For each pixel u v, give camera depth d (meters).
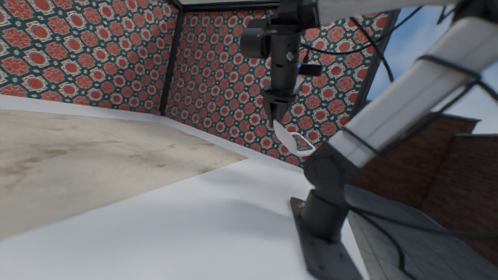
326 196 0.242
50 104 0.628
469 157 3.220
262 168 0.578
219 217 0.254
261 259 0.199
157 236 0.190
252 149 0.862
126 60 0.878
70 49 0.688
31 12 0.579
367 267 1.558
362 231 2.214
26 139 0.319
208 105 0.984
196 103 1.025
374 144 0.224
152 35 0.953
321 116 0.714
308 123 0.738
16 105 0.506
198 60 1.013
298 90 0.389
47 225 0.167
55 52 0.655
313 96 0.727
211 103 0.974
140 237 0.183
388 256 1.822
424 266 1.824
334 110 0.692
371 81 0.612
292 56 0.310
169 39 1.050
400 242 2.205
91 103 0.806
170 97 1.127
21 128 0.358
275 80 0.352
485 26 0.172
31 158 0.264
